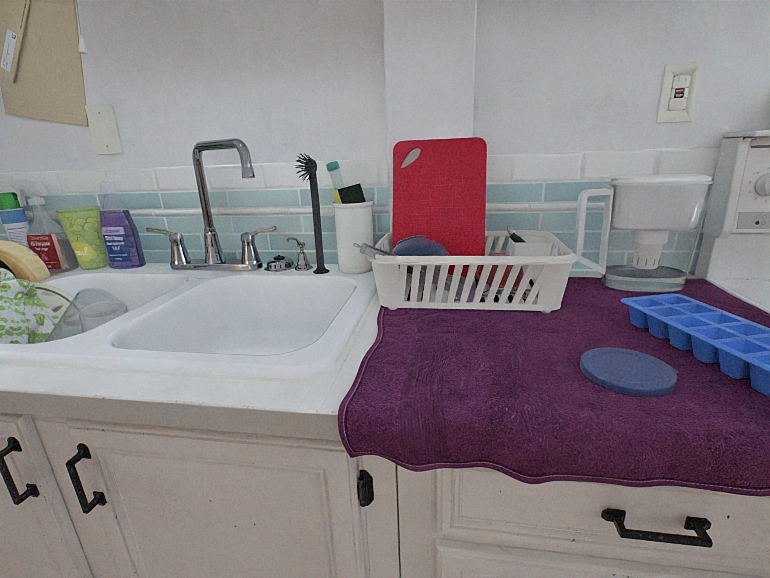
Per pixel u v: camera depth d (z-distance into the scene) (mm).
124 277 1064
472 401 493
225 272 1041
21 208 1164
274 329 1028
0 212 1136
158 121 1064
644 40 838
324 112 988
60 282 1043
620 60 856
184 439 580
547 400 492
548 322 709
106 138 1088
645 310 640
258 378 572
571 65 873
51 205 1189
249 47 967
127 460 626
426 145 916
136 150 1100
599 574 538
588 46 857
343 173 1018
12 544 751
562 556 555
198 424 534
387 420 474
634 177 787
